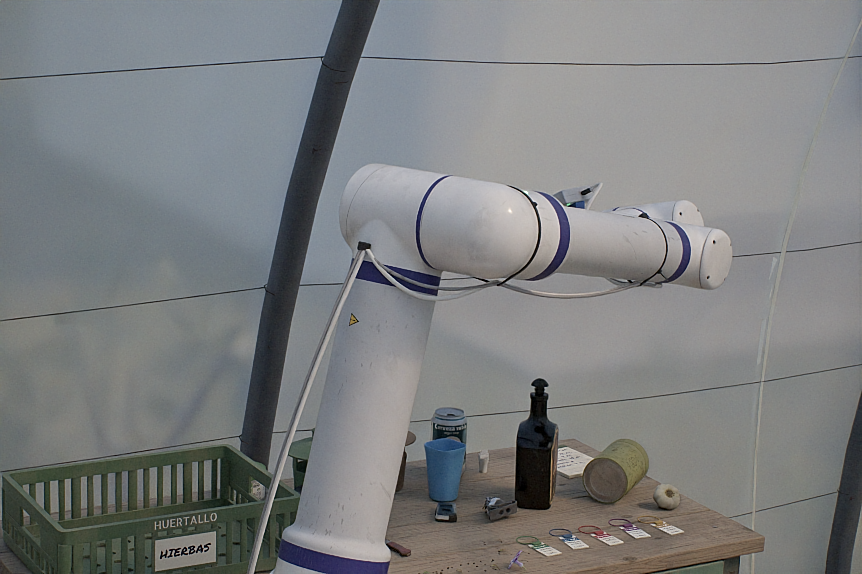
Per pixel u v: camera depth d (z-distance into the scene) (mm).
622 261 2951
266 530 3253
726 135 3987
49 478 3233
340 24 3322
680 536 3363
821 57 3942
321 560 2741
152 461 3317
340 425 2762
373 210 2775
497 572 3174
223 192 3518
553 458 3440
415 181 2763
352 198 2800
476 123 3673
